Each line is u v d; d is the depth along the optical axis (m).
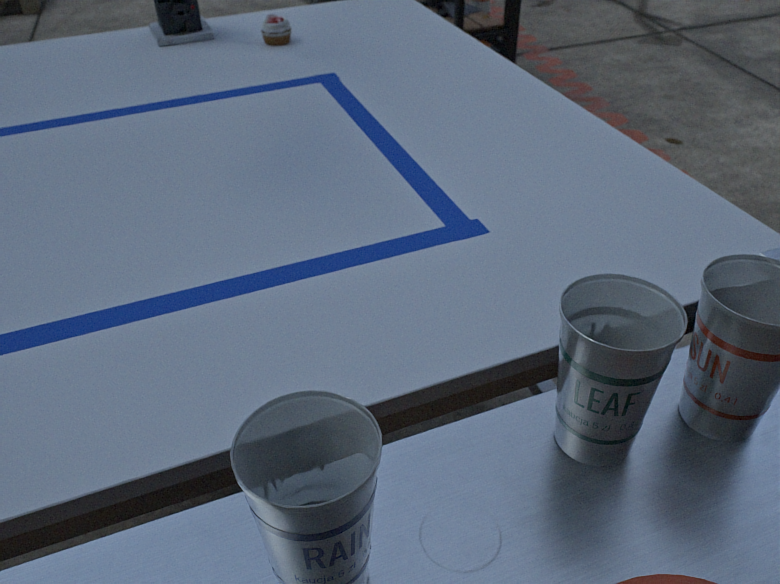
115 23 4.398
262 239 0.962
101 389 0.745
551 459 0.571
